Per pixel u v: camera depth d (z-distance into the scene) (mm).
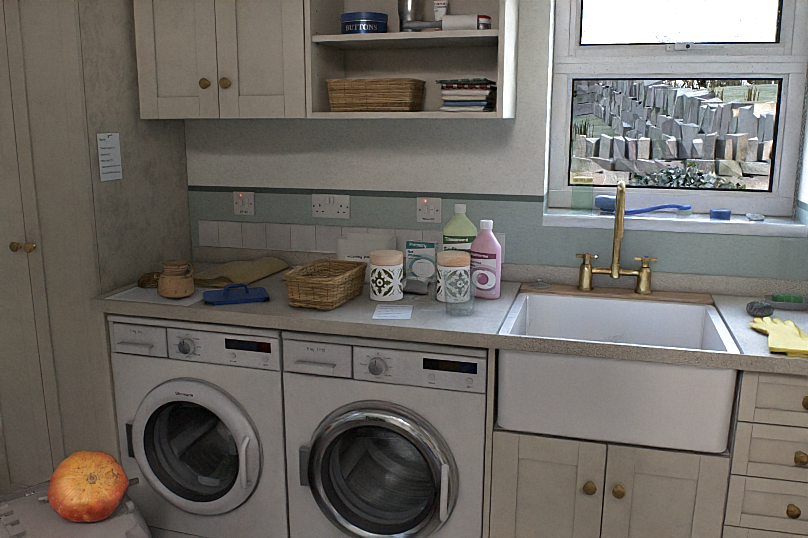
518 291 2266
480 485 1947
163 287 2115
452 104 2094
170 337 2138
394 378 1951
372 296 2137
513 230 2352
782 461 1699
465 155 2347
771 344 1662
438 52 2284
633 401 1750
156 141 2460
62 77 2100
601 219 2259
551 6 2202
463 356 1885
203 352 2115
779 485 1705
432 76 2305
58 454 2405
